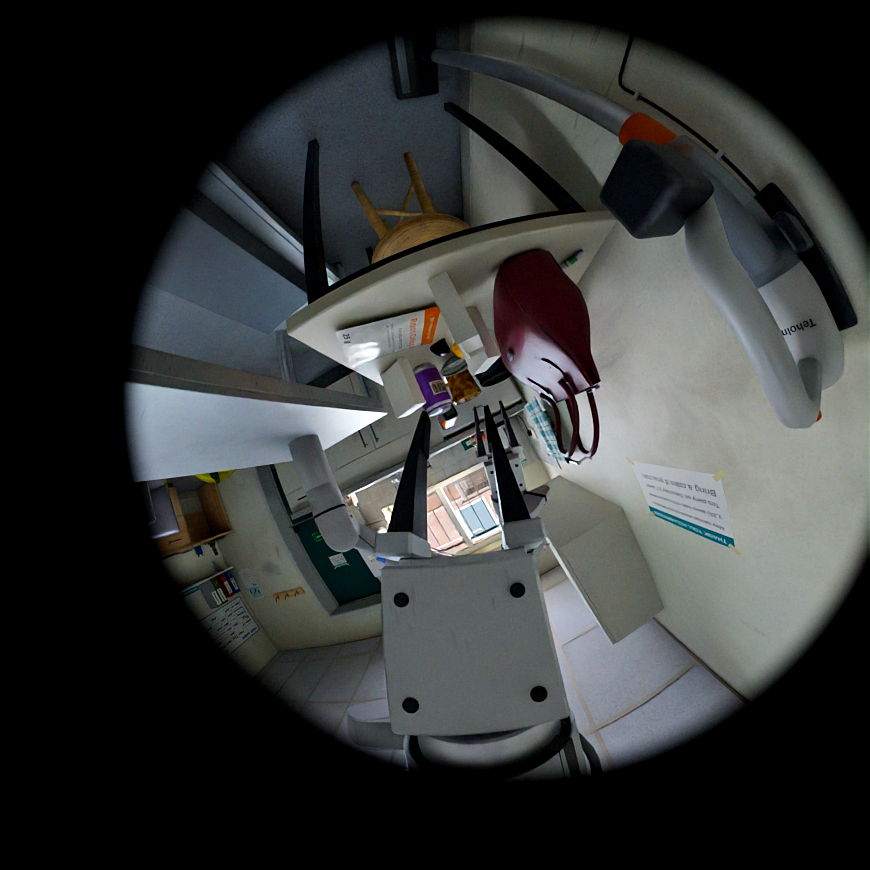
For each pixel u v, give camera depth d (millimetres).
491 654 53
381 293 227
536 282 274
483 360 352
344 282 231
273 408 286
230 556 1281
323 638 1329
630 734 311
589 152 241
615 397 551
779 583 196
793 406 86
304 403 348
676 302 279
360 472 1264
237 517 1417
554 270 278
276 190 331
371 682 866
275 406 285
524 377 469
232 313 397
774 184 84
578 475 1141
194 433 174
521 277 273
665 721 304
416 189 469
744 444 252
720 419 285
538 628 60
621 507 786
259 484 1545
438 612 62
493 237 236
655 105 117
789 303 103
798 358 113
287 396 312
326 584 1648
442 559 90
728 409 265
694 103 89
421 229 424
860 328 73
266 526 1489
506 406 1464
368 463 1282
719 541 345
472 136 447
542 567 1846
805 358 106
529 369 411
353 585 1708
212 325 497
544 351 318
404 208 555
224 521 1329
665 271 269
